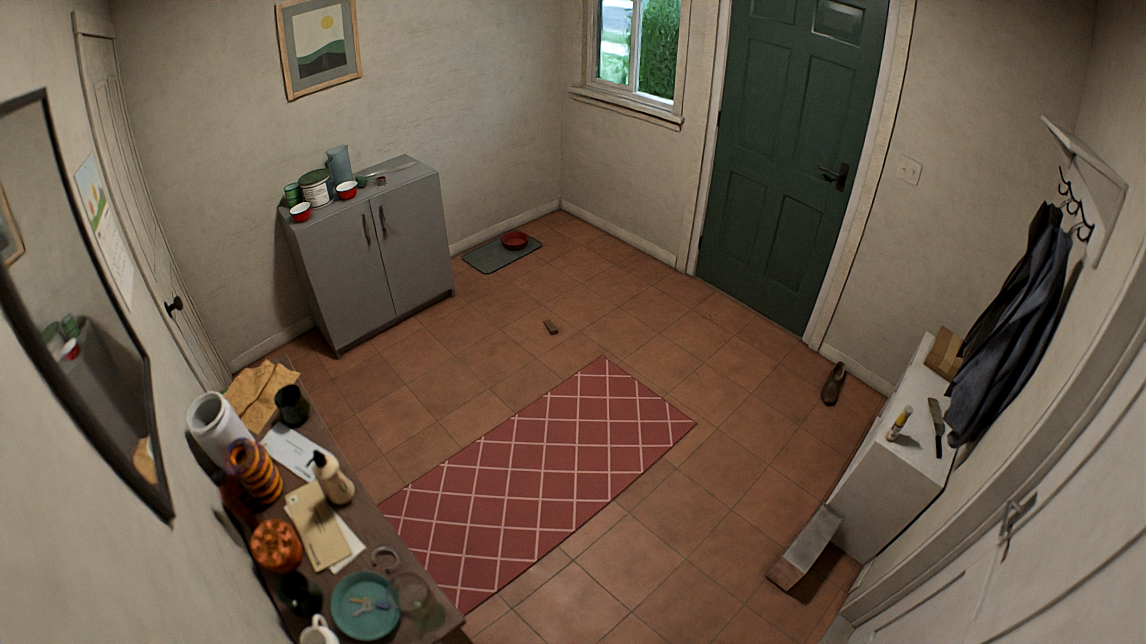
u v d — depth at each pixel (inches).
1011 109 47.58
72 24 19.41
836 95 73.35
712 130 97.28
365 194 86.76
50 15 13.49
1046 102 41.29
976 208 61.29
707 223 111.69
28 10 9.35
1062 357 28.12
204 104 62.90
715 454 83.48
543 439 85.61
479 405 91.25
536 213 141.91
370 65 84.44
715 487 78.42
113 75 40.37
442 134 106.70
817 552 60.16
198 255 76.63
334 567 36.02
